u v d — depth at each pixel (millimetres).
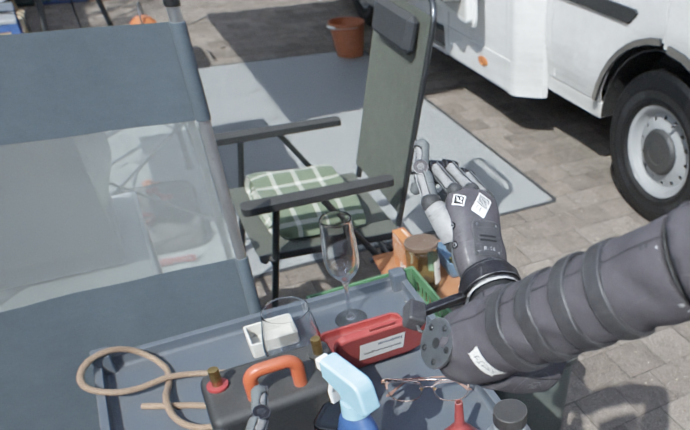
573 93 3566
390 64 2318
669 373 2418
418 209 3320
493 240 703
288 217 2185
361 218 2290
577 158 3883
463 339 556
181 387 1077
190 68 1142
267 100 4433
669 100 2913
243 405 875
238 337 1182
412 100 2174
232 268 1392
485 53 3928
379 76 2397
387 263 2183
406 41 2081
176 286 1359
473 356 554
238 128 4044
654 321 456
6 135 1085
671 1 2728
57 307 1265
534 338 509
